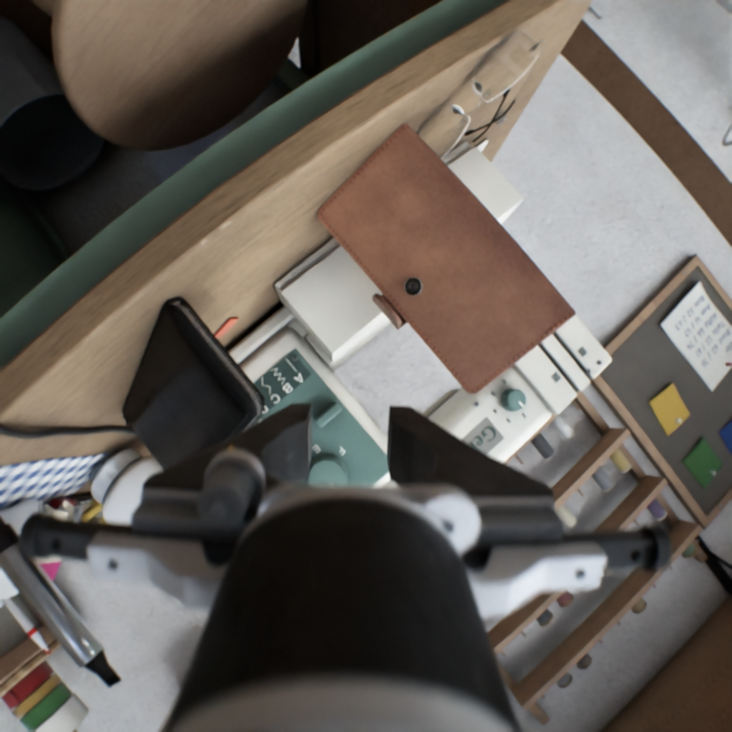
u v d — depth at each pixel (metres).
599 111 0.933
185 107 0.508
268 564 0.076
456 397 0.535
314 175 0.287
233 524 0.108
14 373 0.244
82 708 0.648
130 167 0.841
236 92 0.547
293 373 0.457
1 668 0.538
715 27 0.989
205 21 0.420
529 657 0.813
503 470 0.140
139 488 0.436
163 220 0.287
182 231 0.260
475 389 0.330
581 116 0.928
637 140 0.934
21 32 0.634
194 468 0.134
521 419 0.480
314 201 0.322
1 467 0.289
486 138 0.483
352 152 0.295
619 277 0.897
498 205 0.427
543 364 0.481
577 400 0.849
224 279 0.325
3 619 0.622
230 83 0.525
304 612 0.061
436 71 0.282
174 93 0.476
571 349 0.485
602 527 0.810
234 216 0.263
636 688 0.823
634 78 0.949
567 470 0.852
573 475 0.799
